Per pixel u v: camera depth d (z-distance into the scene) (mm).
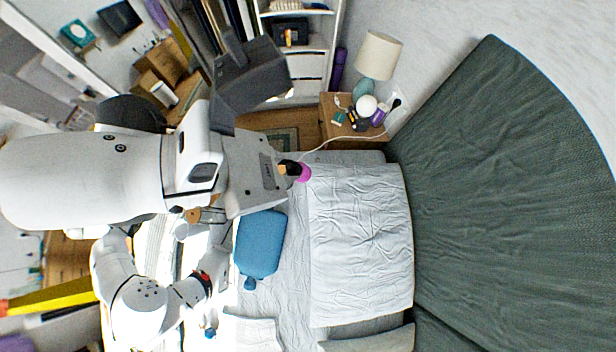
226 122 78
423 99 383
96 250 123
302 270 450
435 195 340
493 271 135
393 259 337
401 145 502
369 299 312
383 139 651
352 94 682
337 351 288
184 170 78
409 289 326
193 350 304
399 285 321
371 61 415
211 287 325
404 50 382
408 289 324
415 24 270
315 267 375
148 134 106
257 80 53
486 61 111
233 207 143
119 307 80
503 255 122
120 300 87
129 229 221
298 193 533
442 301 251
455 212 264
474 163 203
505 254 118
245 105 65
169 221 415
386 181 429
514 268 94
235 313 384
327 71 993
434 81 308
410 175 462
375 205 390
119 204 52
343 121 675
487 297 130
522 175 98
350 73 1012
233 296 409
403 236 365
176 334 290
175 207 93
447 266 267
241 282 429
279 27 673
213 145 78
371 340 311
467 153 219
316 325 325
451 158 271
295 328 376
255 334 349
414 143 422
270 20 794
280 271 447
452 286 233
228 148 151
